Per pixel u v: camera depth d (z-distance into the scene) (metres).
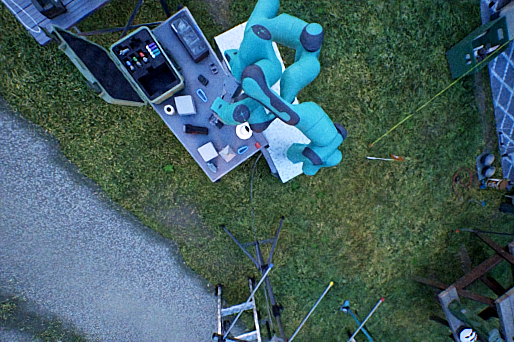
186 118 0.990
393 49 1.713
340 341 2.675
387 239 2.322
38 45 1.219
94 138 1.437
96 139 1.437
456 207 2.421
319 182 1.926
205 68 0.947
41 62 1.262
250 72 0.496
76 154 1.442
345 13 1.553
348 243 2.212
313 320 2.446
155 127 1.494
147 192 1.619
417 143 2.038
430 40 1.757
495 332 1.868
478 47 1.776
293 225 2.002
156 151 1.536
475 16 1.785
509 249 2.204
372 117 1.851
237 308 1.781
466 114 2.065
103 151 1.472
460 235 2.583
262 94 0.528
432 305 2.886
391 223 2.272
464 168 2.270
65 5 0.703
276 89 1.221
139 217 1.661
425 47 1.768
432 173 2.186
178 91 0.937
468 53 1.690
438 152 2.128
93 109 1.388
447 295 2.150
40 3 0.663
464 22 1.779
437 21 1.708
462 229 2.442
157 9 1.298
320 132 0.586
